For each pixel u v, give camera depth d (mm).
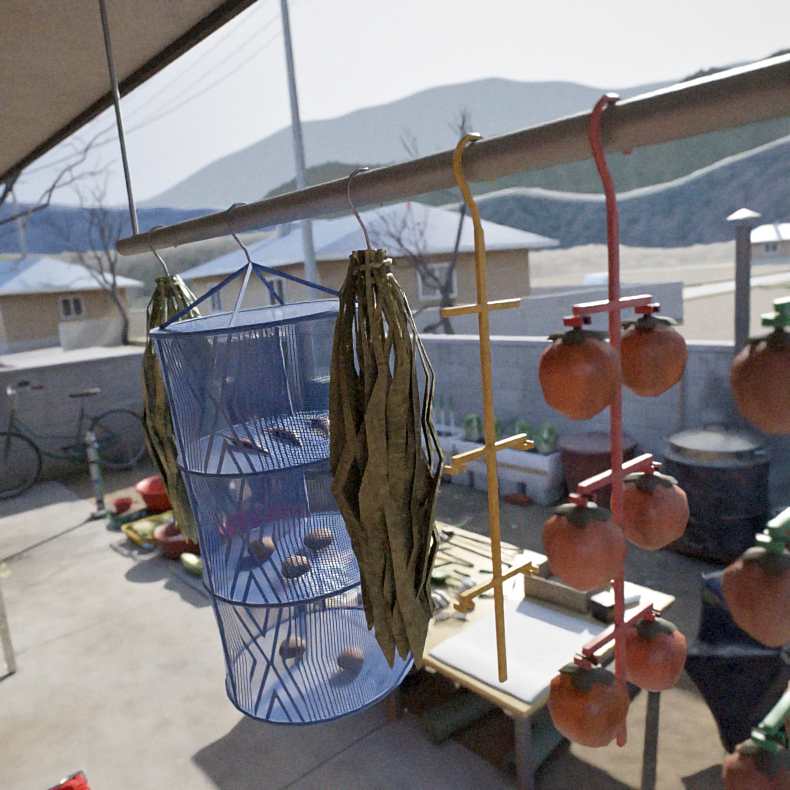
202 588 4172
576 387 432
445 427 6336
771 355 345
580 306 444
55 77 1465
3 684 3310
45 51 1310
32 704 3124
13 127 1847
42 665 3455
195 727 2865
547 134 477
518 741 2260
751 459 3826
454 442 5785
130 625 3801
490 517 602
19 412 6803
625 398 5007
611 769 2446
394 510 673
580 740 481
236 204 836
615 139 441
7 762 2740
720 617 2634
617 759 2496
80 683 3264
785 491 4268
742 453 3801
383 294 648
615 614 517
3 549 5156
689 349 4560
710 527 3861
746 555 382
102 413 7009
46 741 2852
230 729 2833
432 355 6500
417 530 685
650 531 512
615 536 454
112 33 1248
